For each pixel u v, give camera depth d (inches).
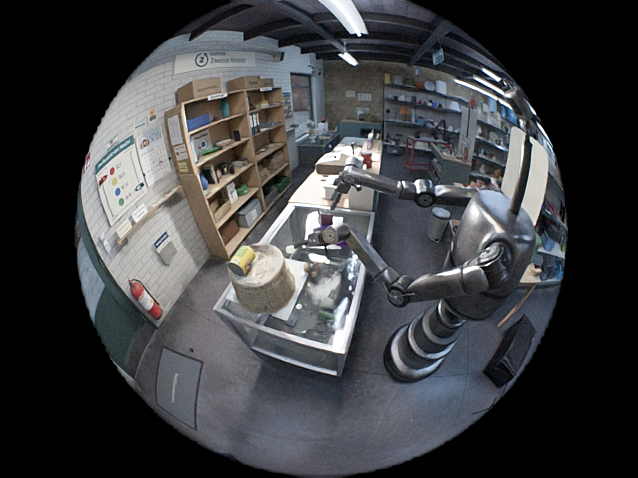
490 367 35.91
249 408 41.03
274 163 125.28
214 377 48.37
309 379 50.80
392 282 28.49
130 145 39.46
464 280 18.35
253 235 107.92
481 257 17.29
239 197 102.01
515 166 54.04
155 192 58.32
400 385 45.81
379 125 207.64
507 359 29.15
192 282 82.09
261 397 44.94
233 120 87.13
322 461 23.96
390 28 68.11
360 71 189.40
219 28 45.87
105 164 29.49
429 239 97.43
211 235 84.88
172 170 64.14
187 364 49.98
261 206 117.56
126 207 44.50
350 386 48.11
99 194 30.32
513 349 30.85
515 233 15.67
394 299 27.23
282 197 139.05
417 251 91.48
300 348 45.22
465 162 106.81
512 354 29.46
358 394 45.60
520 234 15.29
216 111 77.84
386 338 60.23
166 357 49.67
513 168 56.21
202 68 57.30
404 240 98.26
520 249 15.01
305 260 69.57
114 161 33.94
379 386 46.87
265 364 54.71
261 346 45.46
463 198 28.89
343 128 222.89
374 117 205.97
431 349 37.03
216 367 51.69
